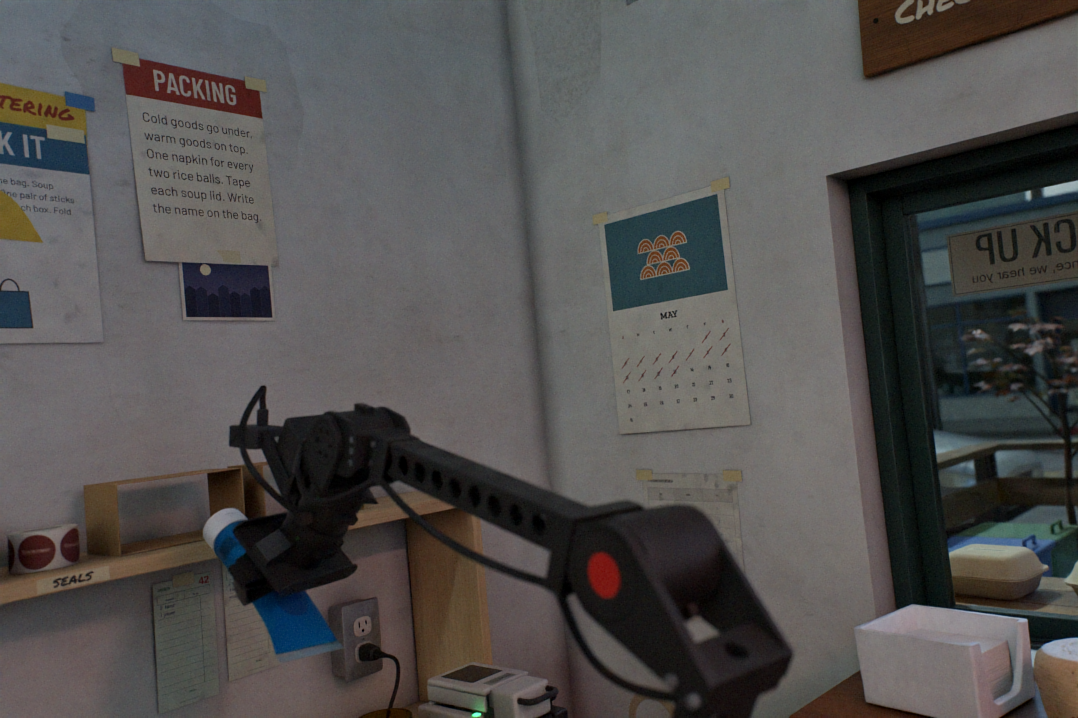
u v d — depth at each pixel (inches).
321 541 37.43
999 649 47.93
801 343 59.56
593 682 71.98
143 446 50.63
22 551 41.70
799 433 59.83
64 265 48.57
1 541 45.38
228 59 56.87
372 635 58.23
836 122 57.70
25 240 47.36
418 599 62.11
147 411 50.98
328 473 35.20
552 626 72.82
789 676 60.87
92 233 49.76
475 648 58.50
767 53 60.70
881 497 59.41
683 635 21.82
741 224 62.23
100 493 45.09
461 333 68.74
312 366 58.91
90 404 48.87
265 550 36.94
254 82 57.94
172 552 44.18
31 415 46.82
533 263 75.02
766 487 61.51
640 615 22.78
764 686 22.99
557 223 73.17
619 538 23.22
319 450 35.55
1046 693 43.11
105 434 49.27
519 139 75.68
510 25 76.00
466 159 71.00
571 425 72.76
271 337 56.98
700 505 64.89
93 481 48.61
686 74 64.85
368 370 62.11
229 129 56.31
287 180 58.98
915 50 53.88
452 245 68.98
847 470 57.78
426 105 68.50
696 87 64.33
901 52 54.40
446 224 68.75
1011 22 50.60
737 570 24.31
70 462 47.90
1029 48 50.63
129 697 48.97
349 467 34.52
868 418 59.25
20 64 48.28
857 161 56.86
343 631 56.74
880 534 58.70
